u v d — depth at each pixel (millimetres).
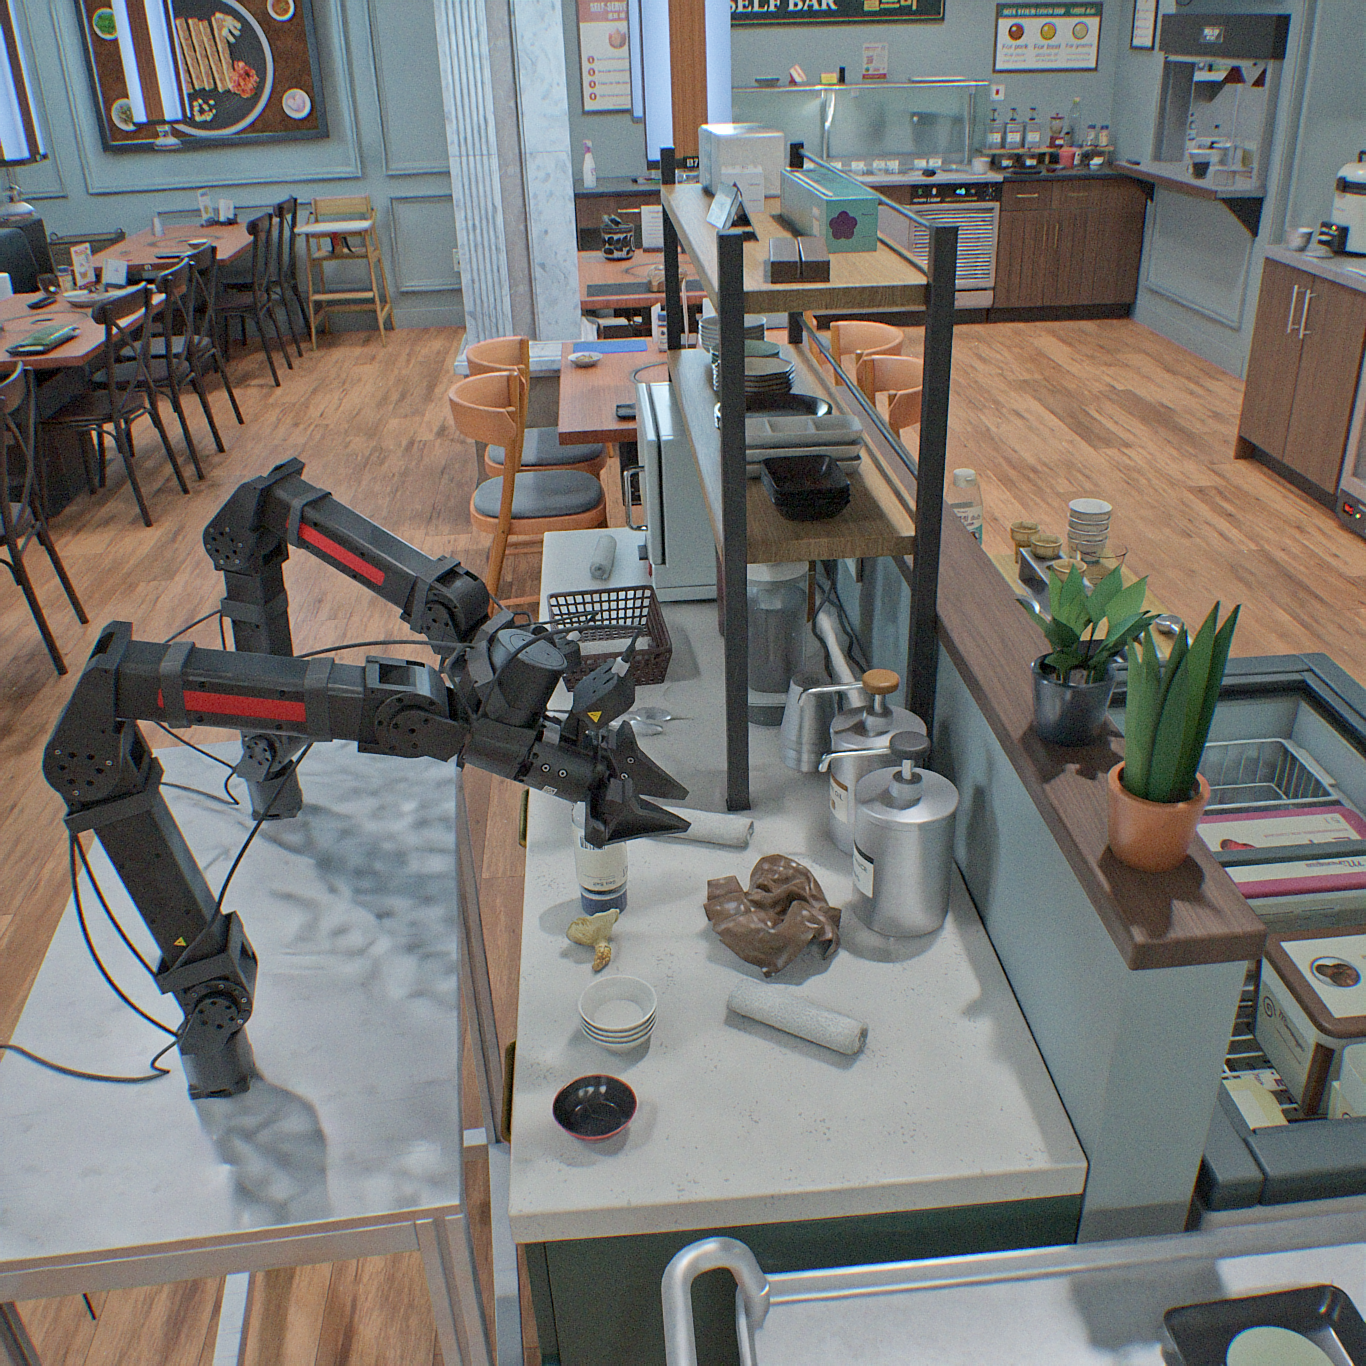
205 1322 1965
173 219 7932
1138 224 7667
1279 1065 1547
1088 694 1167
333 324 8299
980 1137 1111
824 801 1592
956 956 1325
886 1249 1112
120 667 958
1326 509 4929
